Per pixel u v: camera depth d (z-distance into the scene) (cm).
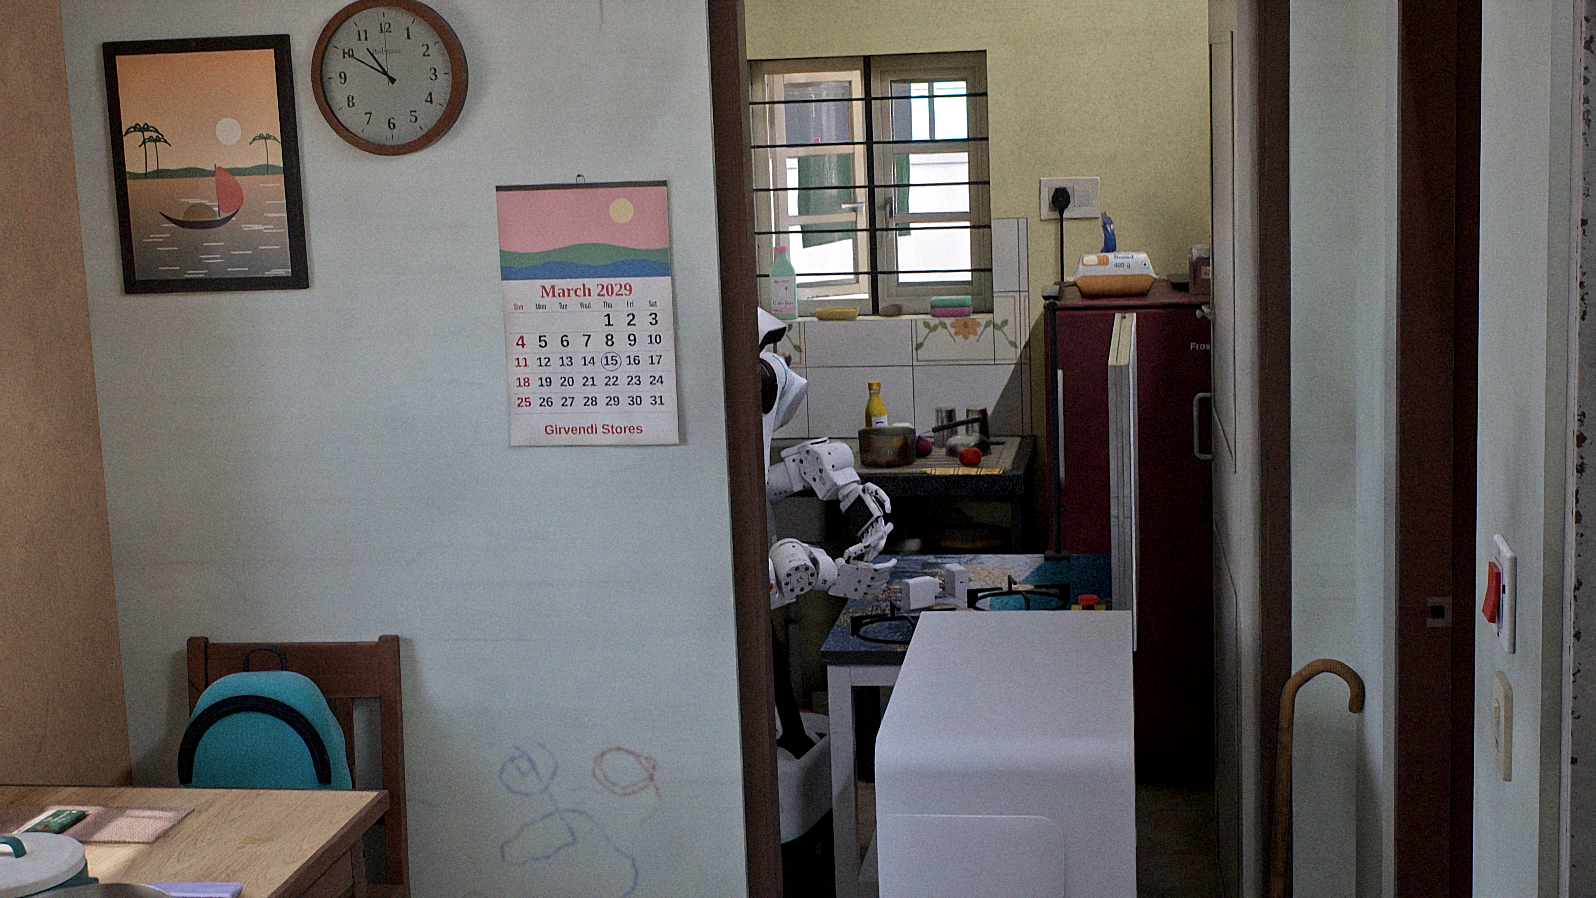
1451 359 305.2
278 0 377.1
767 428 475.2
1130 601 423.7
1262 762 373.2
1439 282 303.7
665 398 377.0
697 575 382.3
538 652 389.5
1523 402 189.9
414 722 395.7
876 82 613.7
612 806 392.2
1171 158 588.2
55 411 380.3
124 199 386.0
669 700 387.0
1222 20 402.2
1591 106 169.7
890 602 456.8
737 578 382.9
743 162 370.4
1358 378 354.4
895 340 608.5
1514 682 196.8
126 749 404.6
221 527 395.4
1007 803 316.8
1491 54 205.9
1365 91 335.6
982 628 380.4
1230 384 398.5
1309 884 373.9
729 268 373.8
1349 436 360.0
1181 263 592.5
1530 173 184.8
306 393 388.4
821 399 614.8
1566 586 179.4
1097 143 590.8
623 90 369.9
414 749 396.6
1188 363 536.1
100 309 392.0
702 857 391.0
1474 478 308.6
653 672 386.6
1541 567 181.7
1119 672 349.8
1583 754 178.3
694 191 370.9
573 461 382.5
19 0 370.1
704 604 383.0
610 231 374.0
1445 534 309.4
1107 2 584.1
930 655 364.5
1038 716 328.2
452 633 391.6
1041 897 318.0
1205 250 543.4
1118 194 592.1
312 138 380.2
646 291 374.6
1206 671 548.3
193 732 373.2
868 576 458.8
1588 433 173.9
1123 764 313.6
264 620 397.1
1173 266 593.0
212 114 380.6
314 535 392.7
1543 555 180.9
